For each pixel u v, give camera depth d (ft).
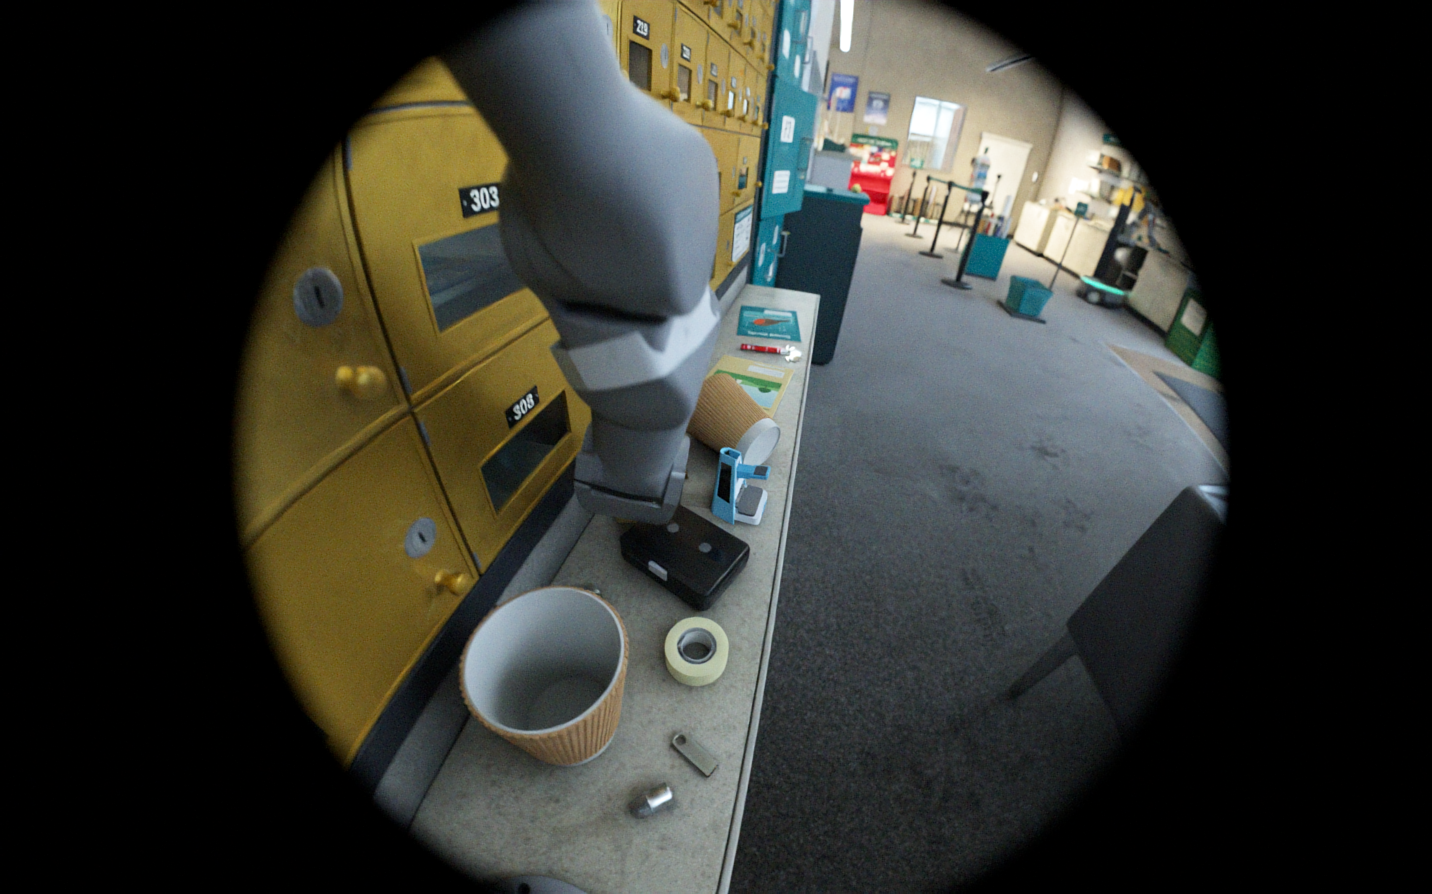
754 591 1.441
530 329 1.059
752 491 1.764
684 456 1.139
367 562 0.688
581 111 0.320
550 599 0.982
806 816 2.680
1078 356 10.449
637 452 0.901
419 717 0.854
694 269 0.513
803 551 4.579
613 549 1.531
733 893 2.286
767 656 1.262
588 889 0.773
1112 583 2.519
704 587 1.316
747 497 1.733
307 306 0.500
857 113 27.124
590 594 0.970
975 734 3.160
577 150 0.350
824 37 8.503
